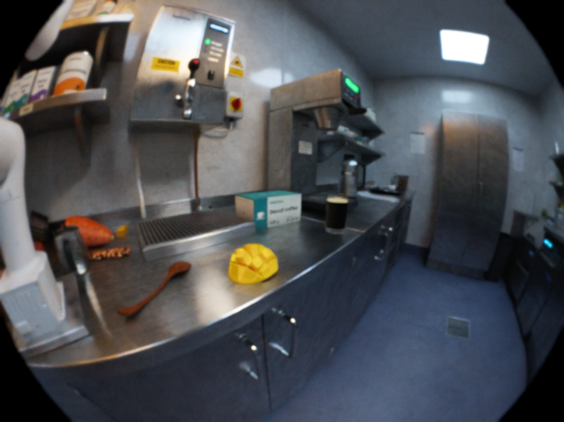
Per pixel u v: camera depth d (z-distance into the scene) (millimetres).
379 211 879
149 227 455
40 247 158
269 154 991
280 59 991
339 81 653
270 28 865
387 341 961
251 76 878
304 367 548
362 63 1903
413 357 760
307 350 519
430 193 2062
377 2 742
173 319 199
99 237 339
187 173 755
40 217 229
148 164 617
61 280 154
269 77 966
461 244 1502
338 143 1285
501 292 952
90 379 61
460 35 636
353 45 1529
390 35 1161
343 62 1575
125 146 528
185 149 725
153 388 151
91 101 241
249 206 573
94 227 333
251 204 563
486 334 618
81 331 100
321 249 455
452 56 1031
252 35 797
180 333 178
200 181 808
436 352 724
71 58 135
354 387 661
